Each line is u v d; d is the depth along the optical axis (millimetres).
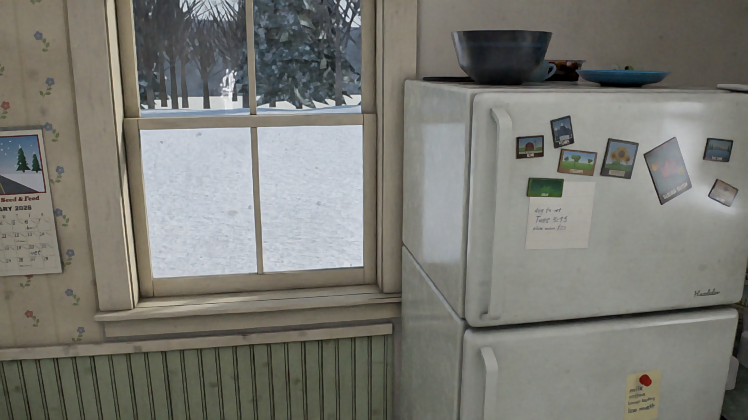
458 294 1378
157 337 1931
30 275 1810
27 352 1841
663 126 1279
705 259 1383
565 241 1301
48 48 1668
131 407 1963
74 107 1719
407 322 1922
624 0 1944
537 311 1332
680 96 1276
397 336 2086
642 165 1292
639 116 1263
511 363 1352
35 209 1761
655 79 1396
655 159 1291
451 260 1422
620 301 1366
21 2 1627
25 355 1843
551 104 1221
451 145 1384
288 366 2039
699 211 1348
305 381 2057
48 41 1664
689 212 1343
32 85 1684
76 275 1836
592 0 1924
